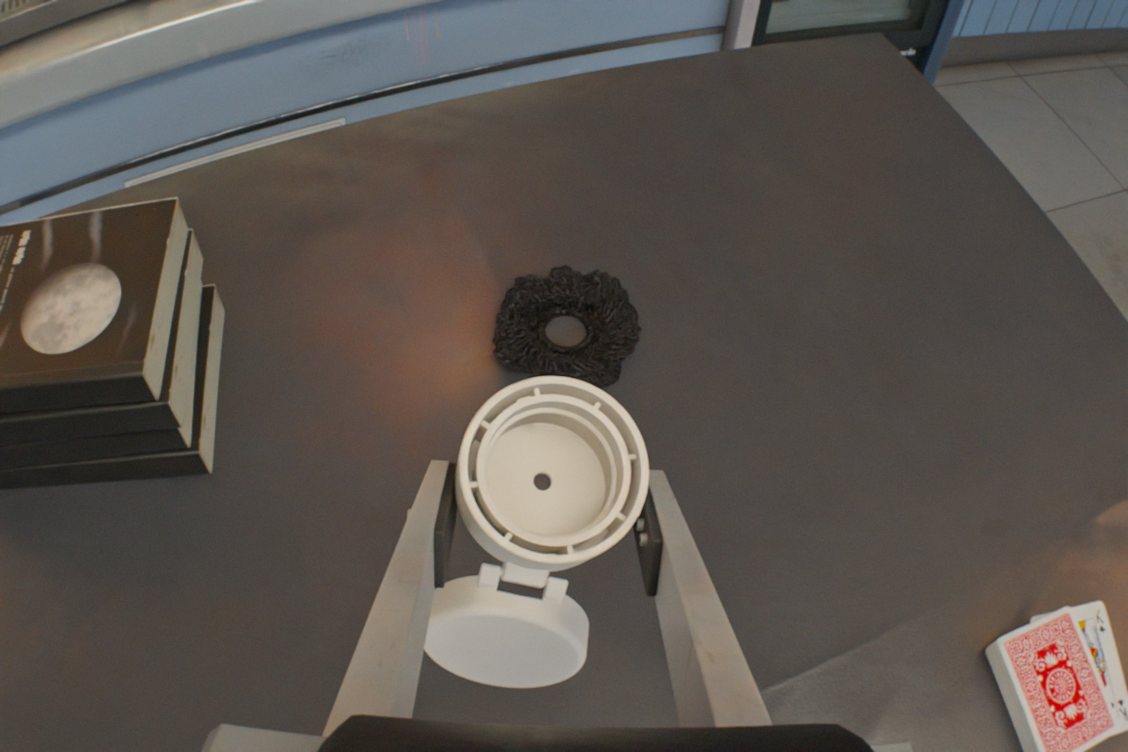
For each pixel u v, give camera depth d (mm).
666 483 191
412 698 136
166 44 849
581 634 192
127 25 825
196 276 517
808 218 648
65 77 821
